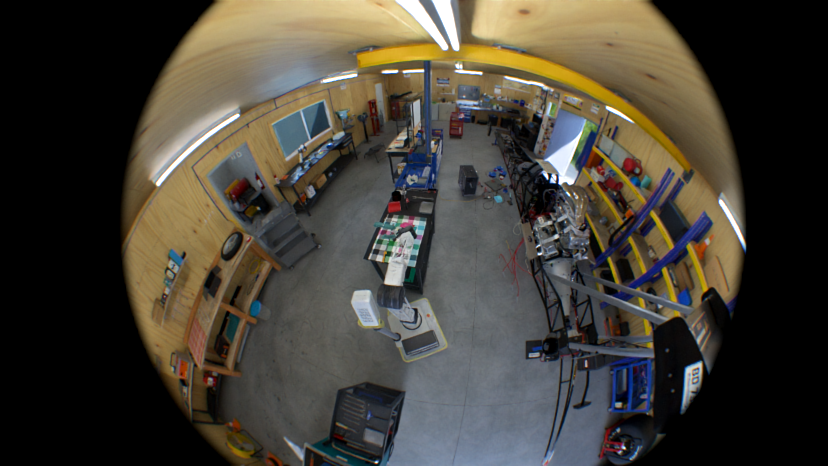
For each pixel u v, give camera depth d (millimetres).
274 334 1647
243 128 1555
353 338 1843
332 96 3669
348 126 4459
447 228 3091
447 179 4105
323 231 3038
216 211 1377
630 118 662
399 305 789
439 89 6843
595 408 797
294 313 1946
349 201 3610
